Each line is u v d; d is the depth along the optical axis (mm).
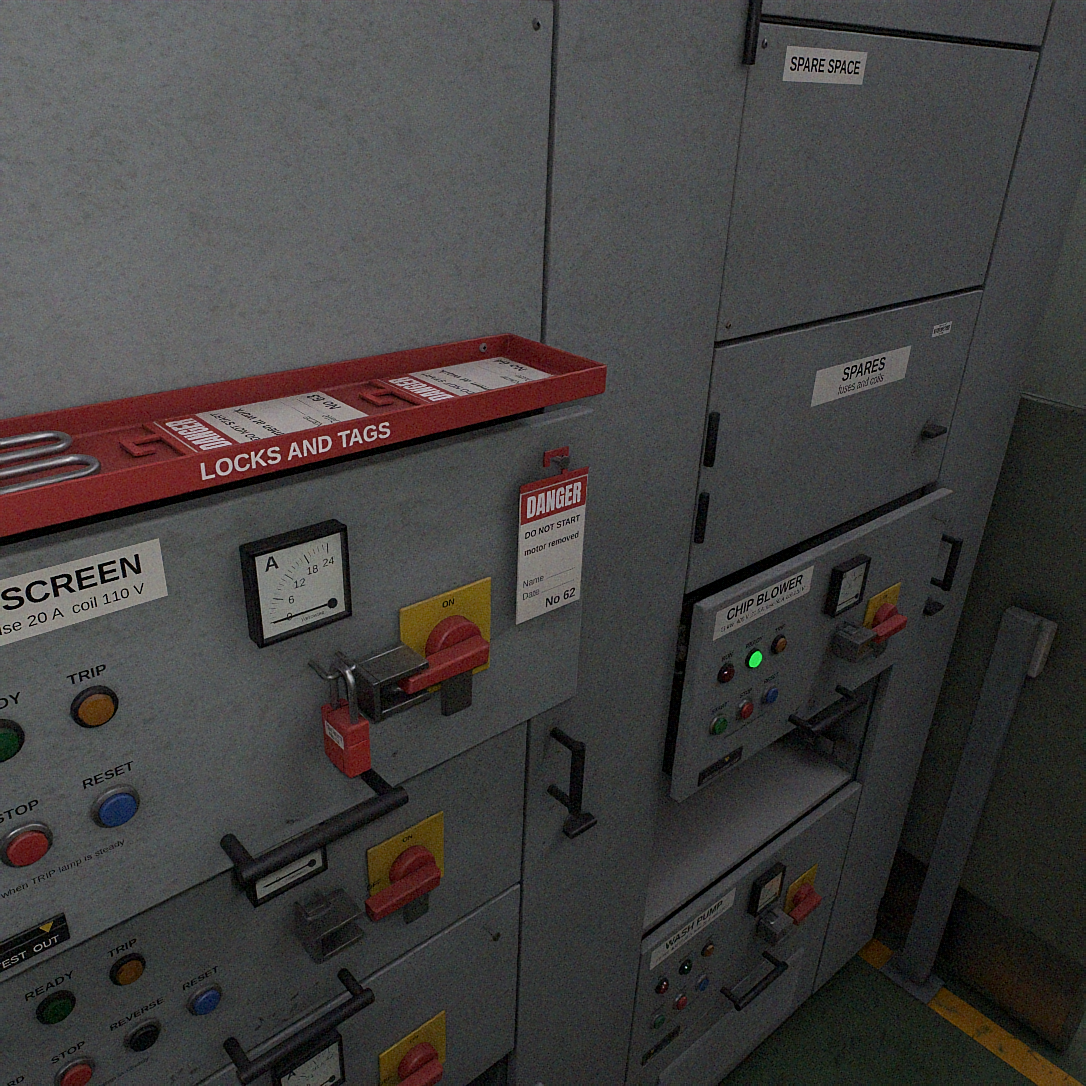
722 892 1517
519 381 733
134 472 508
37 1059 749
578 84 755
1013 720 1941
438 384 716
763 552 1213
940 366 1355
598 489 952
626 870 1278
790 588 1232
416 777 927
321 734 730
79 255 562
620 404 927
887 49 1008
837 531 1644
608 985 1366
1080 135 1384
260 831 724
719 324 988
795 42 909
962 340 1371
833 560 1286
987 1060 2040
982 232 1297
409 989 1047
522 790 1052
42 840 595
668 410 980
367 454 1099
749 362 1044
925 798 2159
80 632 571
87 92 535
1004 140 1245
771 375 1081
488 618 802
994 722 1868
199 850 692
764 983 1672
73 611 563
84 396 593
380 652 730
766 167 947
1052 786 1913
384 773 792
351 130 646
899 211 1139
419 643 759
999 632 1809
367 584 706
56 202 544
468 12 672
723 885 1528
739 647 1200
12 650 548
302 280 662
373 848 918
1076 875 1923
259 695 677
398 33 643
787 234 1009
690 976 1552
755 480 1139
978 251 1309
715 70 849
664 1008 1529
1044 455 1755
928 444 1421
